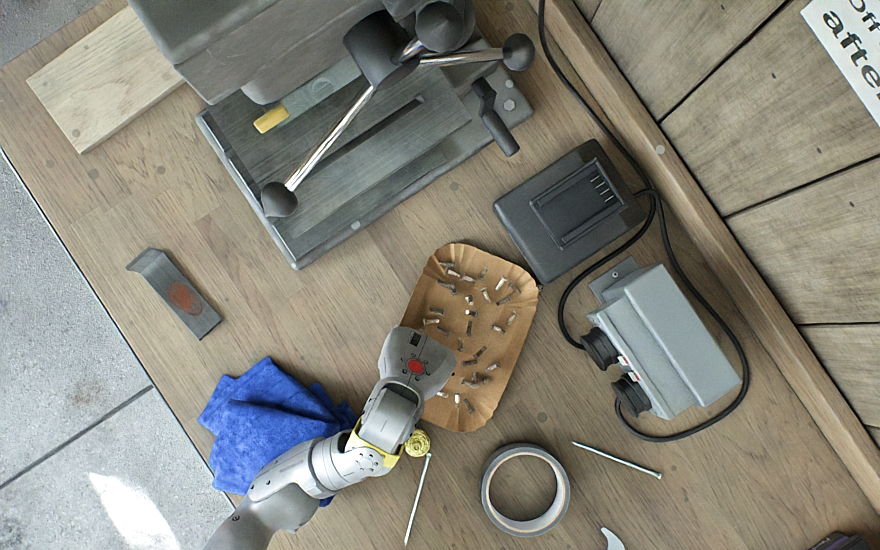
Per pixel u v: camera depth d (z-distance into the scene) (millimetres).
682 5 987
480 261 1336
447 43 613
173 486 2215
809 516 1324
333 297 1339
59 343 2232
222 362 1333
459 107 1110
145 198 1345
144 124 1350
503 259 1331
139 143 1349
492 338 1336
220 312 1337
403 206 1345
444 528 1322
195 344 1335
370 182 1105
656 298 1174
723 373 1170
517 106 1327
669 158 1259
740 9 883
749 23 883
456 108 1110
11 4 2273
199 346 1335
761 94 949
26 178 1346
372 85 745
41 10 2272
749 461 1328
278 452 1272
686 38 1027
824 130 879
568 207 1277
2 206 2248
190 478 2216
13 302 2236
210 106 1110
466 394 1332
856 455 1259
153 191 1346
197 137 1350
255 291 1339
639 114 1262
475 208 1345
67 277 2240
